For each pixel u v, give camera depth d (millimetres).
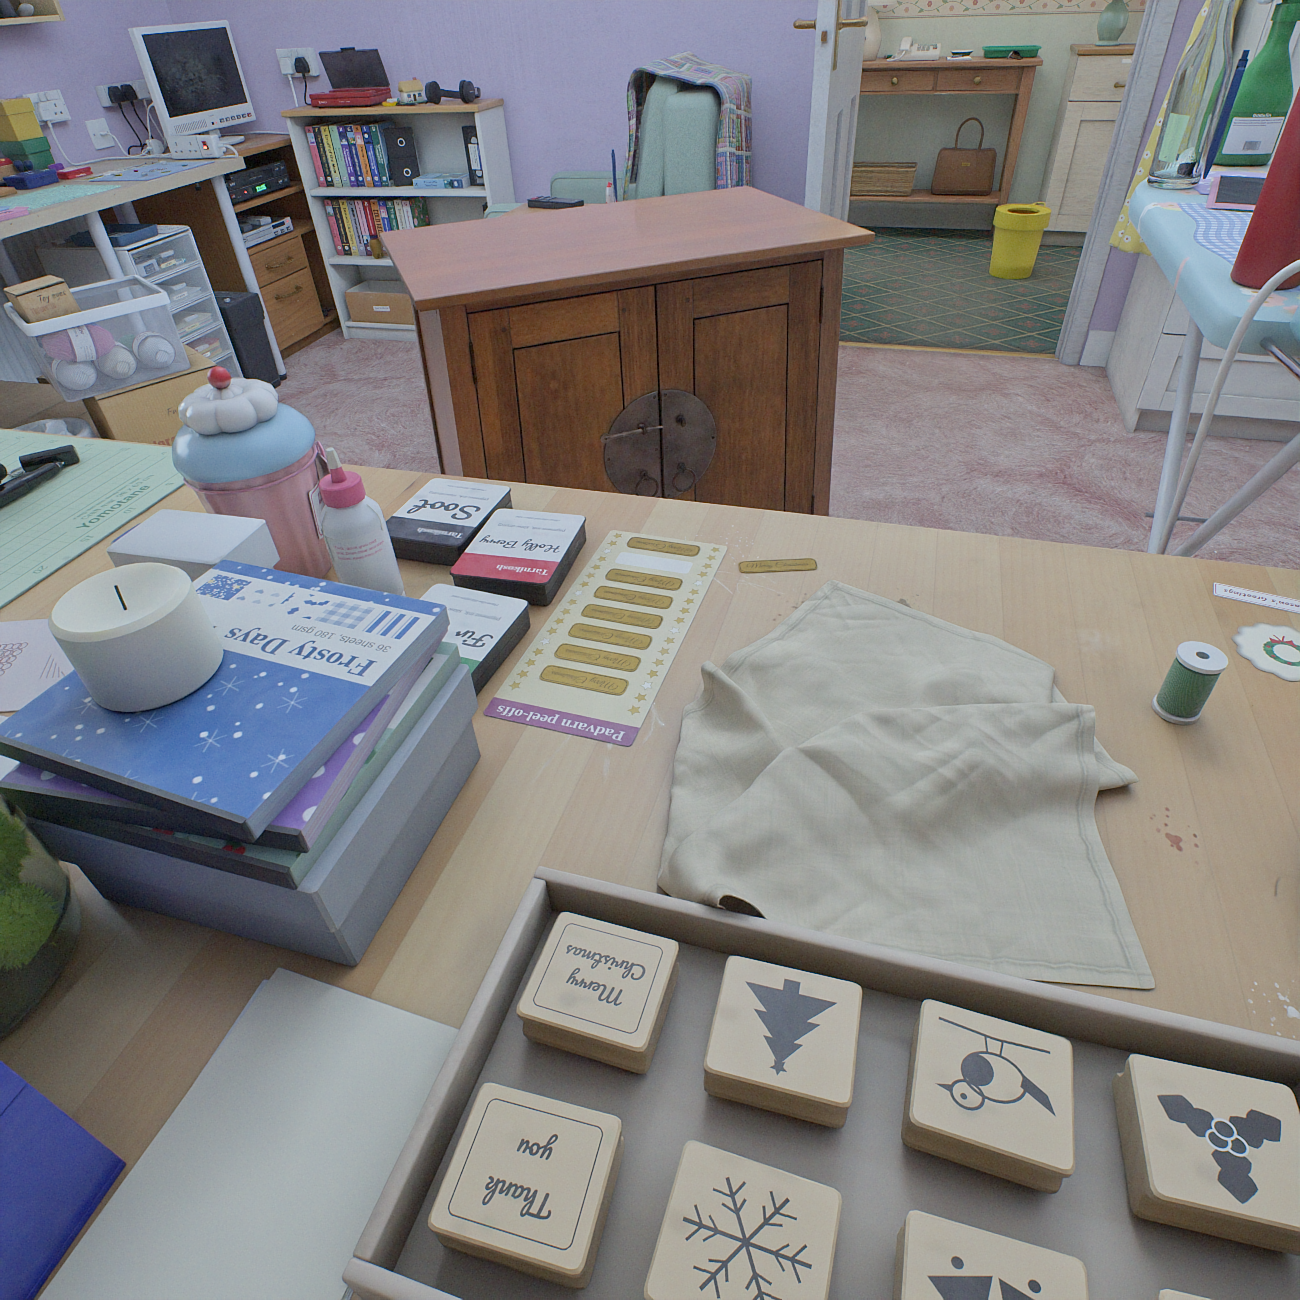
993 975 335
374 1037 354
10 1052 357
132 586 380
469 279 1292
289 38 2945
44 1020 368
